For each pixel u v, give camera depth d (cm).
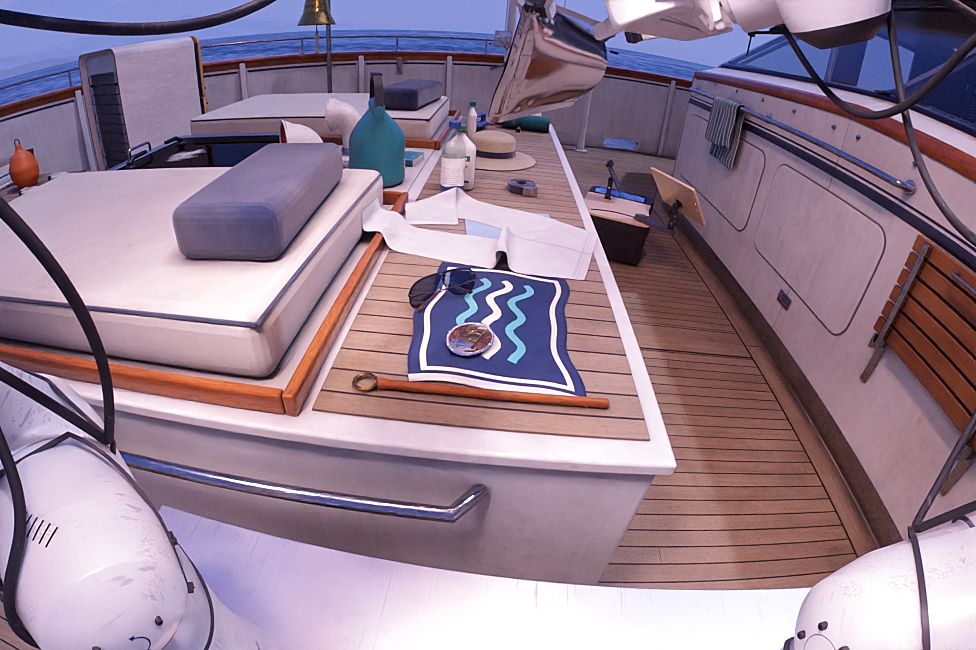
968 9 17.4
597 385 73.4
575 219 131.7
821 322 153.0
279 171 83.8
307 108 200.8
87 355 69.3
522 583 57.3
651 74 439.9
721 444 144.7
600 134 478.3
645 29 41.3
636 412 68.8
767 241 193.4
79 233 82.7
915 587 17.9
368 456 65.6
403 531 76.5
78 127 287.7
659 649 49.8
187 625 31.4
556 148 207.3
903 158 110.3
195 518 59.9
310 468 68.4
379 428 63.8
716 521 120.0
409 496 70.4
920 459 99.4
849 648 18.5
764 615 52.6
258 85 354.7
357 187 107.4
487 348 77.6
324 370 72.7
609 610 54.3
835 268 145.6
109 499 21.7
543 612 54.0
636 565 109.2
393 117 188.0
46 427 23.5
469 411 67.1
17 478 17.2
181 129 235.7
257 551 57.3
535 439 64.1
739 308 217.5
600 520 71.4
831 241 148.0
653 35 44.8
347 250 98.4
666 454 62.8
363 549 81.4
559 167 177.6
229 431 65.3
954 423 86.5
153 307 62.7
